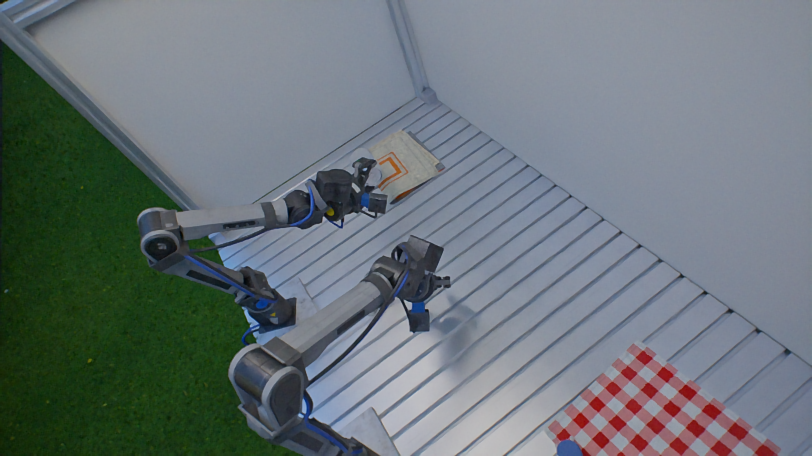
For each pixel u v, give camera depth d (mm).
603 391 891
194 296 2456
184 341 2292
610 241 1091
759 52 577
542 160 1206
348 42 1366
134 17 1060
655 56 711
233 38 1194
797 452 771
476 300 1081
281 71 1311
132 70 1118
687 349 907
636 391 876
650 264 1018
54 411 2255
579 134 998
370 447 932
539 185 1233
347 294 737
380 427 950
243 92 1289
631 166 914
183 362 2217
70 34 1018
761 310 848
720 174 740
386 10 1371
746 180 706
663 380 875
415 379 1008
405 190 1334
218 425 1970
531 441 874
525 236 1150
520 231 1165
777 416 805
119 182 3323
